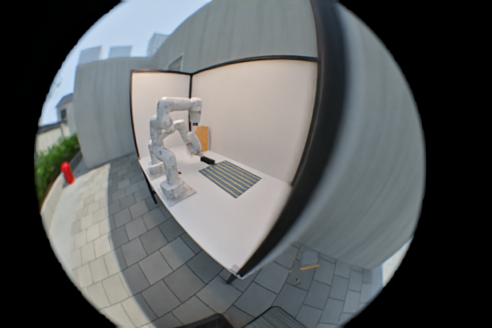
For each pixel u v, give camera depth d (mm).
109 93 1627
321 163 73
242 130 1016
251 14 449
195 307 422
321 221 801
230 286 645
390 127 218
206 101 1167
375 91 225
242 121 983
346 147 55
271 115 800
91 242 496
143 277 528
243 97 886
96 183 1397
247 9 420
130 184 1657
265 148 933
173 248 914
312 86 522
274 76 655
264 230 508
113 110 1967
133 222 1040
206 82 1067
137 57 1689
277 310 170
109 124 2021
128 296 274
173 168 595
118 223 935
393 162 244
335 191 668
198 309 409
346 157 554
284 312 154
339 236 673
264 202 691
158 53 1697
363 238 464
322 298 344
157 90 945
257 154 1003
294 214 102
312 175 85
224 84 946
